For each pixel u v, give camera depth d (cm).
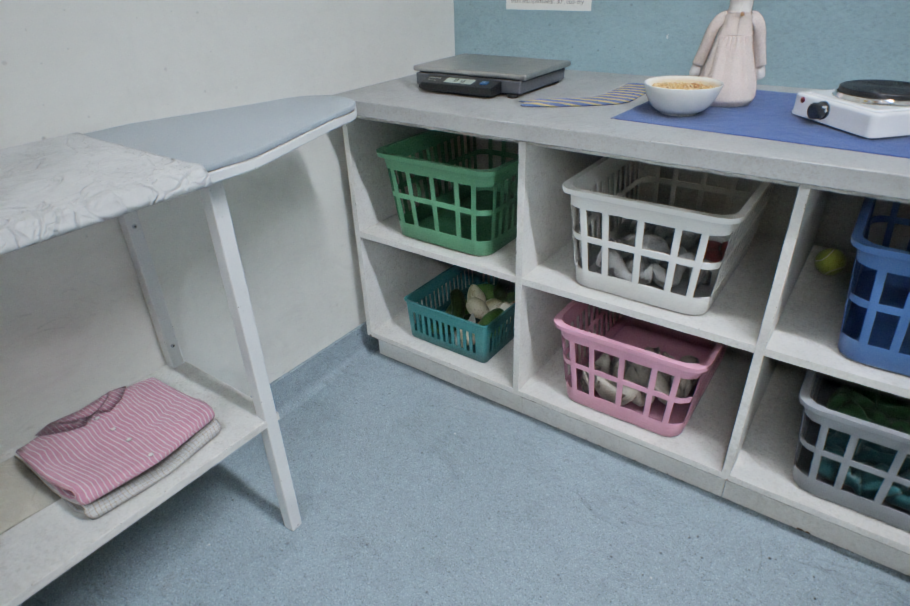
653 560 132.2
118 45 116.0
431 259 211.4
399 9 174.7
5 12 100.4
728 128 116.8
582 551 134.7
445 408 178.5
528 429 169.6
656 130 117.4
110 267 126.4
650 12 160.9
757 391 135.8
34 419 122.2
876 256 102.9
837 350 118.3
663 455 151.8
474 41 195.1
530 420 172.8
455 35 198.3
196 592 128.7
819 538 135.8
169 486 109.6
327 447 165.7
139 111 122.6
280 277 165.5
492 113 133.9
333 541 138.9
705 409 157.1
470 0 189.8
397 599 125.9
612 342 141.1
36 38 104.9
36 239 74.0
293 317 173.7
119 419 119.0
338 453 163.6
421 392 185.4
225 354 157.3
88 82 113.5
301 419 176.1
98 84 115.0
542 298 162.4
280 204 158.6
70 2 107.6
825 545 134.2
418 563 133.2
